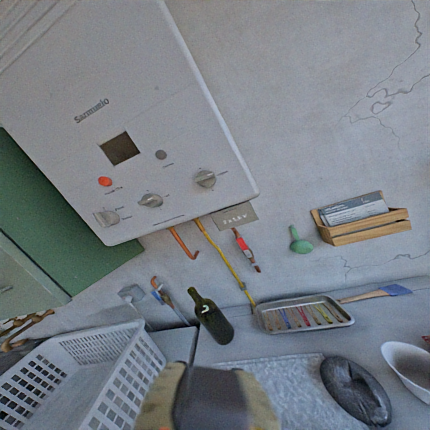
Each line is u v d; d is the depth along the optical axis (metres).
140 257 0.544
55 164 0.232
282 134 0.355
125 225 0.253
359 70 0.300
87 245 0.349
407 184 0.356
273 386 0.303
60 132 0.213
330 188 0.381
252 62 0.317
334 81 0.311
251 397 0.082
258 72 0.322
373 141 0.337
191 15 0.305
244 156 0.382
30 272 0.243
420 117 0.312
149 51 0.168
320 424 0.240
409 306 0.361
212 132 0.187
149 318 0.657
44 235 0.285
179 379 0.094
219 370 0.059
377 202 0.364
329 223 0.389
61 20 0.168
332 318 0.396
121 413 0.289
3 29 0.179
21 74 0.193
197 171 0.206
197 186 0.213
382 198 0.360
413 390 0.228
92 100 0.193
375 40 0.283
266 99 0.336
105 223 0.229
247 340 0.418
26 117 0.212
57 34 0.173
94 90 0.188
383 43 0.283
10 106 0.209
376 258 0.429
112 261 0.386
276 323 0.427
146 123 0.194
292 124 0.346
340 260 0.445
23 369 0.741
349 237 0.371
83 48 0.175
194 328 0.536
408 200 0.368
